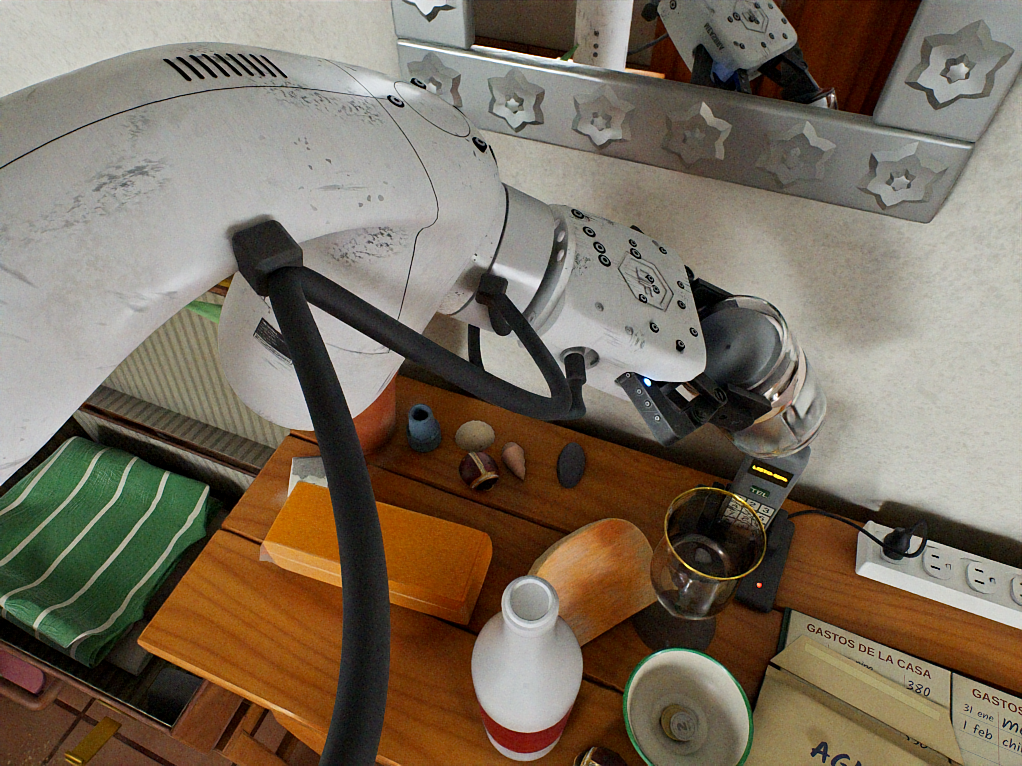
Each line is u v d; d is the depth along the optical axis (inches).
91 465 43.98
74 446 44.25
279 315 5.70
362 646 3.88
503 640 17.12
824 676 24.69
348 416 5.10
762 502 25.56
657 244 16.34
